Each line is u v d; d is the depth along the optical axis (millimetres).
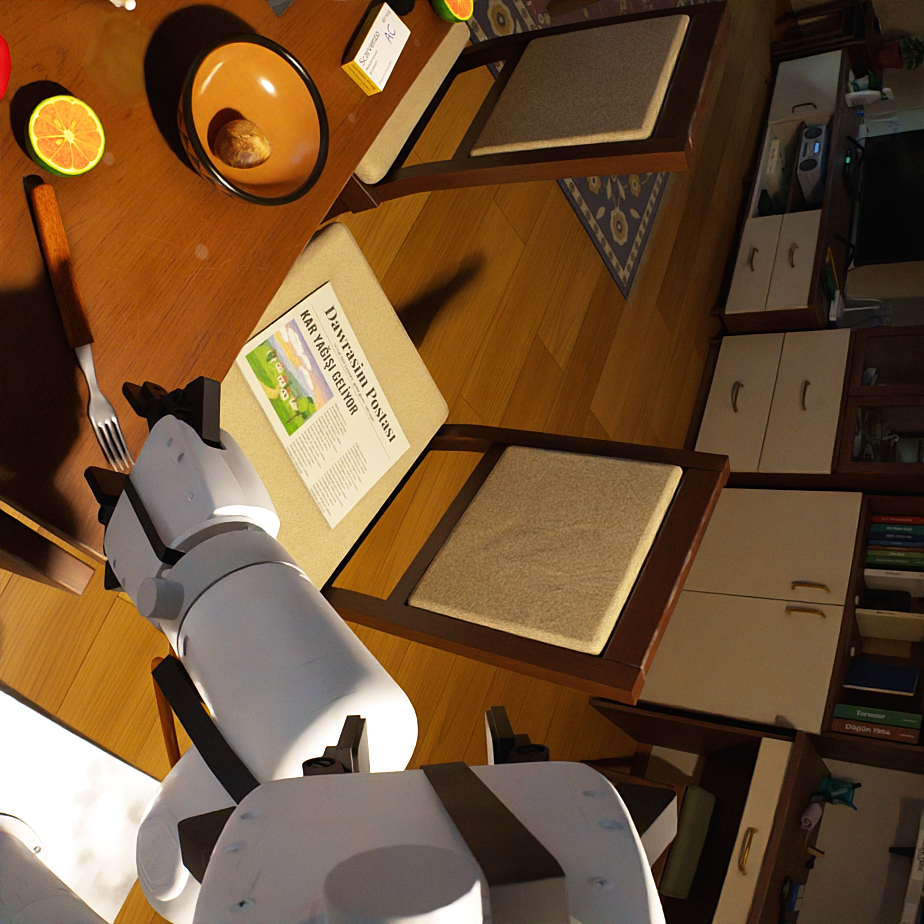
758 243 3487
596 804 176
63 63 535
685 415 3276
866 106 4350
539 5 2402
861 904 2249
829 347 3081
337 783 198
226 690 323
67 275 537
